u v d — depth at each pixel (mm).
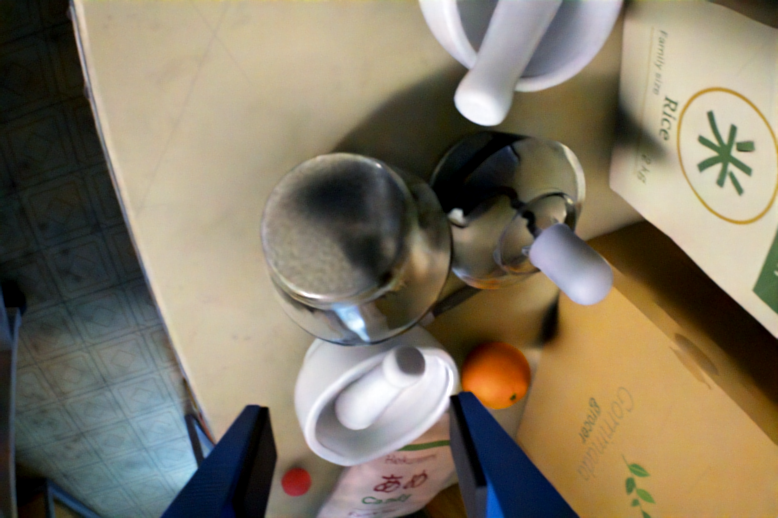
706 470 306
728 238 282
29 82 850
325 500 435
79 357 1236
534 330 441
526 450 527
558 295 428
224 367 315
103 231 1098
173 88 214
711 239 295
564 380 440
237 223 266
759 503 264
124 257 1156
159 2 191
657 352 336
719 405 292
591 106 328
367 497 414
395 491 420
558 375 447
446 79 273
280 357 330
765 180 241
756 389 280
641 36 290
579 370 418
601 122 341
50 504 1323
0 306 856
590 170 362
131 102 209
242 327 304
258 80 230
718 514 297
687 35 257
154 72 206
